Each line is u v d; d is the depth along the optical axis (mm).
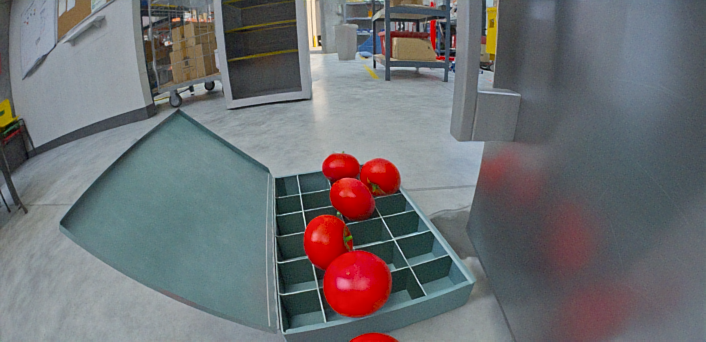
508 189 227
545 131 165
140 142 275
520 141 202
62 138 1397
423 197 546
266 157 746
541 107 166
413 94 1456
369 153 745
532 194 187
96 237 144
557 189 154
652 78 62
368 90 1570
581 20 101
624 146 90
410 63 1844
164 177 275
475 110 199
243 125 1051
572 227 137
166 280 183
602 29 87
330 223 322
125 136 1166
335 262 270
